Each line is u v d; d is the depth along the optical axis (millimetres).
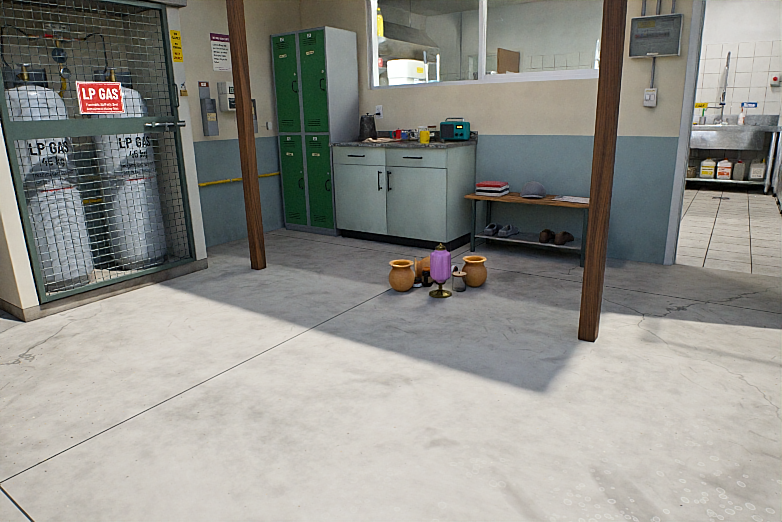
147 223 3427
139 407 1939
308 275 3545
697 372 2105
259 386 2085
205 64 4122
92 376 2182
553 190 3932
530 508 1401
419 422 1817
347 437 1740
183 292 3247
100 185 3324
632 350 2321
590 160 3723
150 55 3420
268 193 4885
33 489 1494
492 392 2003
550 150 3870
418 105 4413
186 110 3439
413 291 3178
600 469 1547
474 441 1703
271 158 4855
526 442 1689
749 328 2515
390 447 1682
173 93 3290
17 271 2719
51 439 1740
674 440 1671
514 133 3996
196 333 2616
